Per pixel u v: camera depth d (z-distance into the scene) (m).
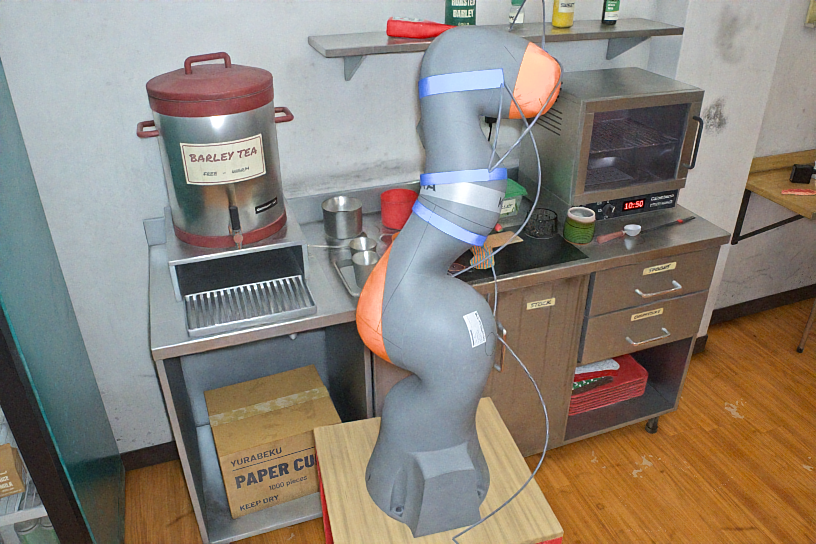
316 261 1.762
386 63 1.865
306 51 1.769
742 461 2.230
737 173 2.375
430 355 0.986
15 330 1.257
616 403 2.301
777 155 2.602
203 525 1.744
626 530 1.985
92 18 1.546
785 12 2.106
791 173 2.500
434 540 1.112
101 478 1.773
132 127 1.699
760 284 2.986
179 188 1.527
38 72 1.558
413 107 1.959
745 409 2.468
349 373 1.907
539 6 1.949
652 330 2.002
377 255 1.629
